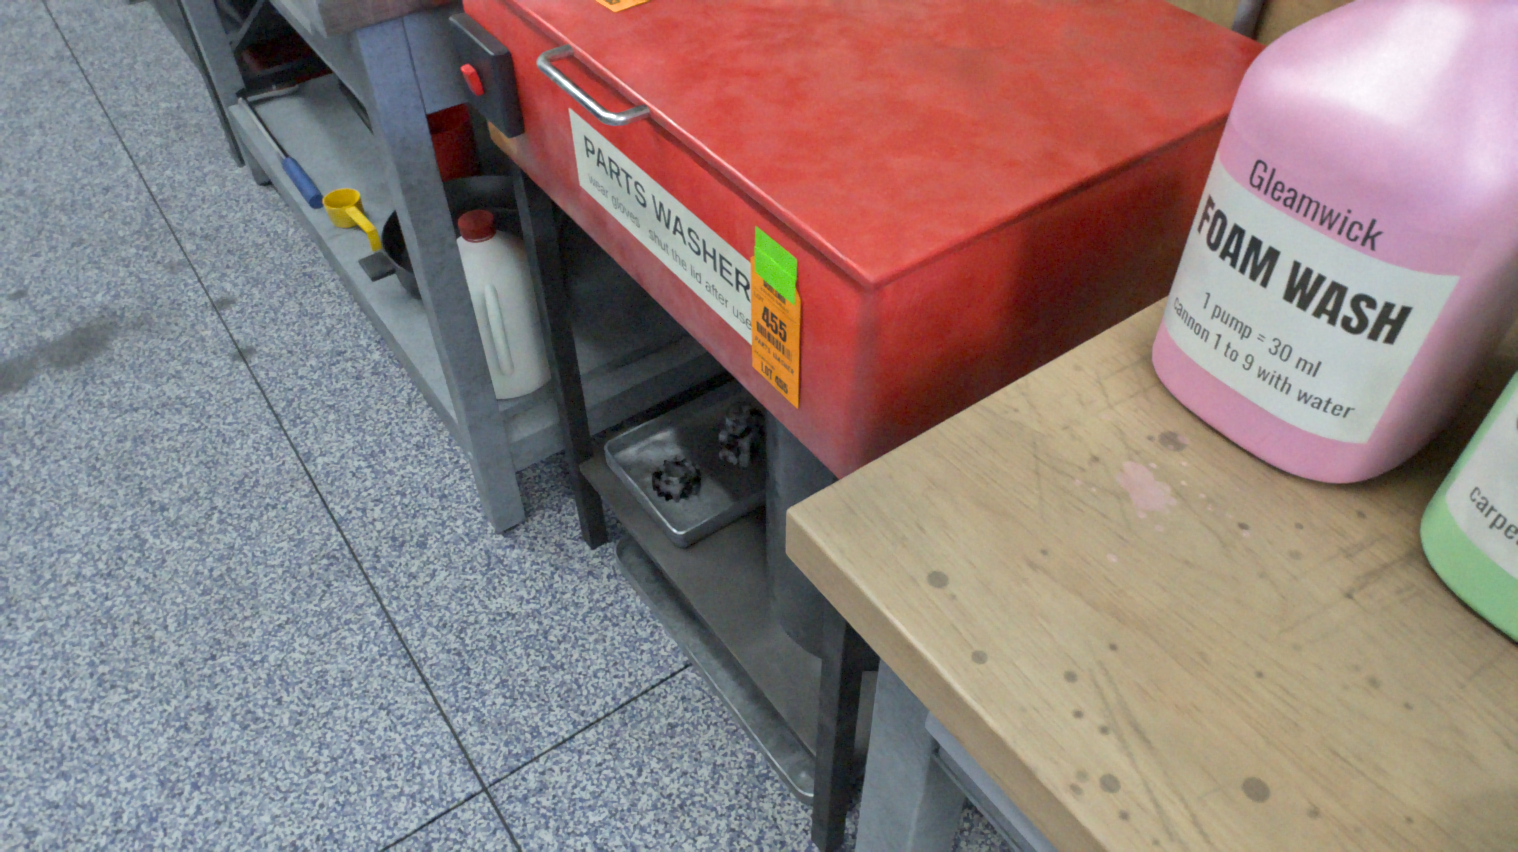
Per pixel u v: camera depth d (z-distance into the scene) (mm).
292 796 1392
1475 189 432
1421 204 443
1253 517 545
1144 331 646
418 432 1848
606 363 1670
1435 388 514
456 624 1574
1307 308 503
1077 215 768
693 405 1572
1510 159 429
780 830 1354
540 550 1668
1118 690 477
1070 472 568
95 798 1393
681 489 1465
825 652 1040
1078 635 497
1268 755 455
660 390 1702
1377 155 448
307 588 1622
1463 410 596
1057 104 808
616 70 851
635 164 891
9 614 1595
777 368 828
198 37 2129
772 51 871
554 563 1650
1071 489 559
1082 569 524
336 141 2133
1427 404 522
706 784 1398
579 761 1422
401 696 1492
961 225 701
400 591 1616
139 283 2146
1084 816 437
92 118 2598
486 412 1512
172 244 2236
